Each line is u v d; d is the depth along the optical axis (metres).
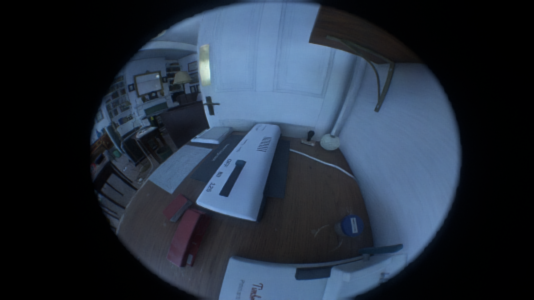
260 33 0.213
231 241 0.129
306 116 0.532
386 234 0.108
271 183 0.207
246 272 0.071
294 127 0.608
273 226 0.163
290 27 0.179
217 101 0.517
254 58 0.329
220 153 0.272
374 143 0.240
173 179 0.213
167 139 1.723
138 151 0.955
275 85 0.432
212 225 0.148
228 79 0.418
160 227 0.106
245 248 0.122
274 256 0.114
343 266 0.064
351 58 0.246
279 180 0.215
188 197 0.185
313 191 0.233
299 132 0.625
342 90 0.385
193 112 0.949
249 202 0.139
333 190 0.236
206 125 1.171
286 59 0.325
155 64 0.935
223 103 0.525
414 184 0.097
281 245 0.132
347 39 0.088
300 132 0.624
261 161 0.209
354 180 0.265
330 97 0.427
